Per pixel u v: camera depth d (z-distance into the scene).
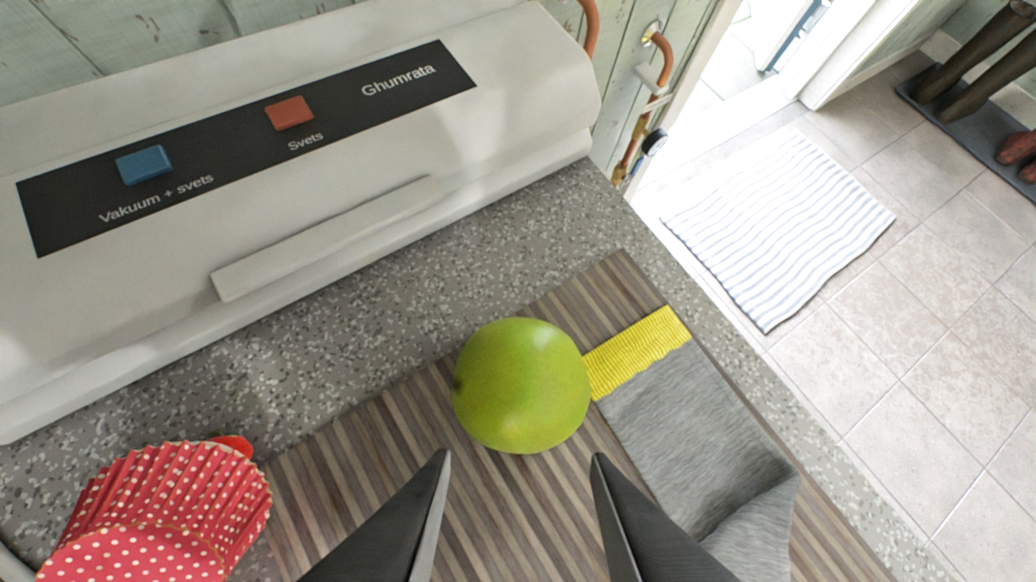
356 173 0.219
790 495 0.212
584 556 0.212
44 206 0.185
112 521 0.143
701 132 1.584
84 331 0.184
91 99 0.219
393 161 0.226
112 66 0.301
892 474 1.139
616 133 0.859
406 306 0.259
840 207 1.503
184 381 0.228
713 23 0.705
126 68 0.307
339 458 0.219
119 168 0.194
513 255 0.281
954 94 1.847
